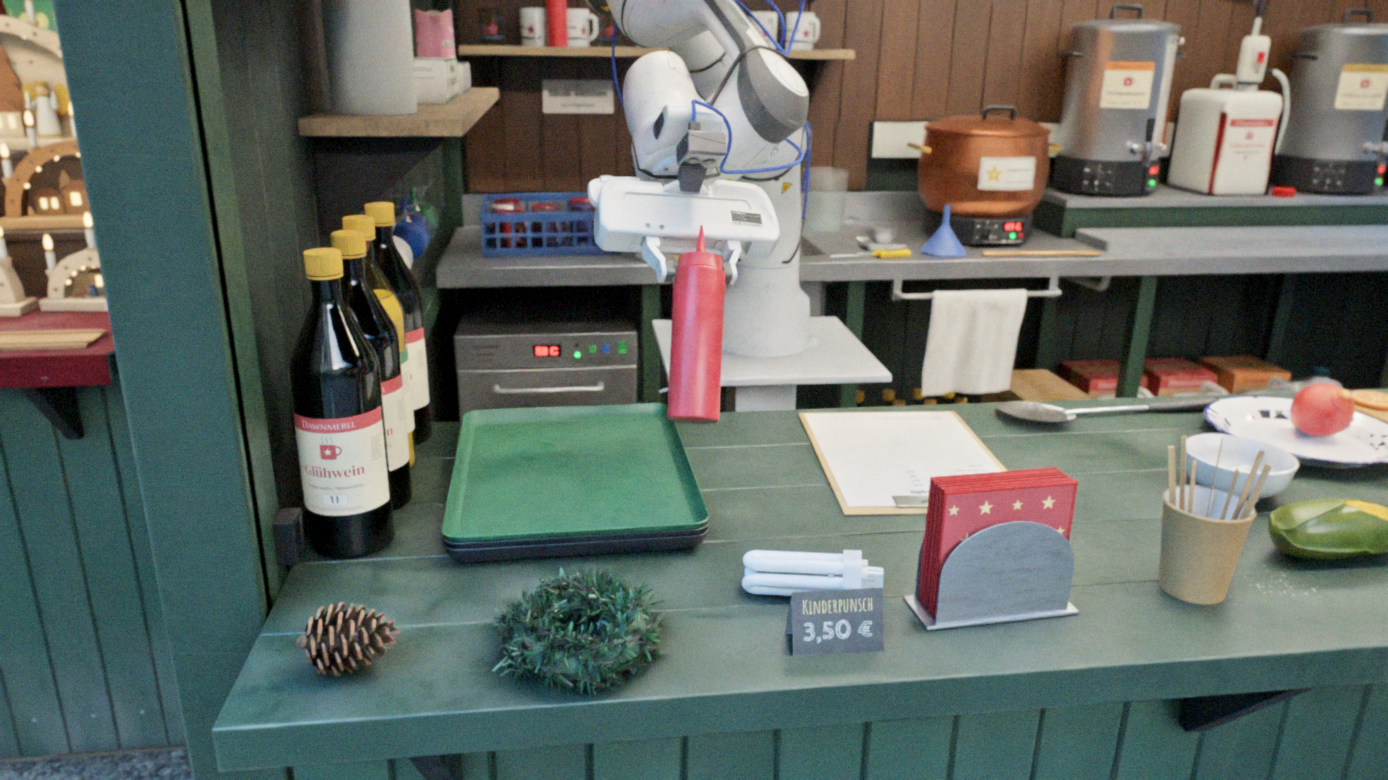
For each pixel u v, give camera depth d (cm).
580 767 100.2
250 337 88.2
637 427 130.5
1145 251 268.2
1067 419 137.7
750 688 80.9
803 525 108.5
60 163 204.5
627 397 256.2
